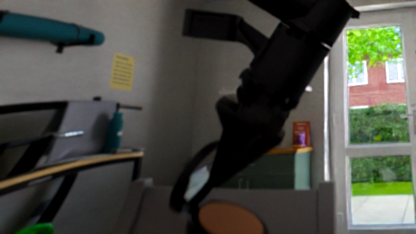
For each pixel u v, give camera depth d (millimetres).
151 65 2757
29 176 1526
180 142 2996
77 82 2092
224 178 293
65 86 2033
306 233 549
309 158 2927
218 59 3382
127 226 567
